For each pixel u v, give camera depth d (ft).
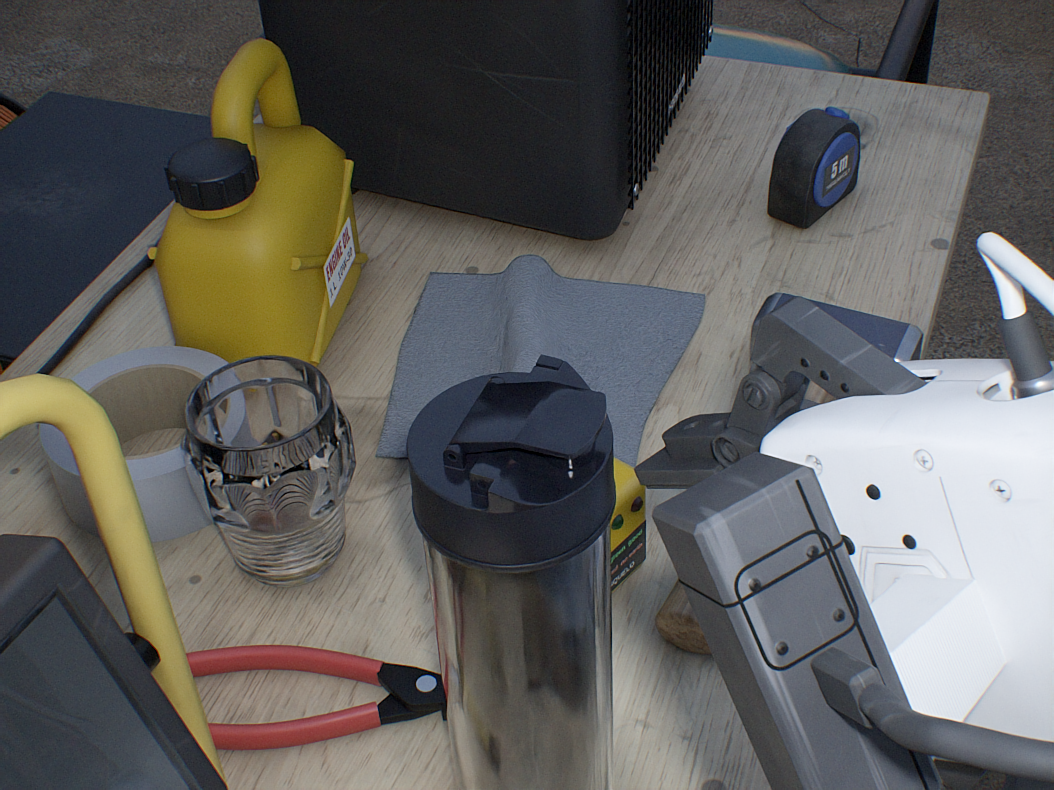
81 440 1.572
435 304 3.128
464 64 3.051
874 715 0.927
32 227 4.131
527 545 1.658
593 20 2.863
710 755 2.226
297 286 2.788
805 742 1.007
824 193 3.246
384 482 2.720
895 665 1.038
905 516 1.136
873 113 3.664
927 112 3.655
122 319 3.148
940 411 1.111
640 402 2.853
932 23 5.624
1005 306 1.071
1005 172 8.559
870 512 1.165
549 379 1.744
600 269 3.207
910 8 5.204
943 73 9.492
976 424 1.075
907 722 0.894
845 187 3.324
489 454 1.648
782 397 1.300
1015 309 1.068
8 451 2.836
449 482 1.660
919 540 1.134
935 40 9.842
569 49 2.915
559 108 3.015
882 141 3.560
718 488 1.025
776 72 3.848
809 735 1.008
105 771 1.687
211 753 1.977
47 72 10.086
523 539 1.651
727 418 1.417
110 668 1.698
